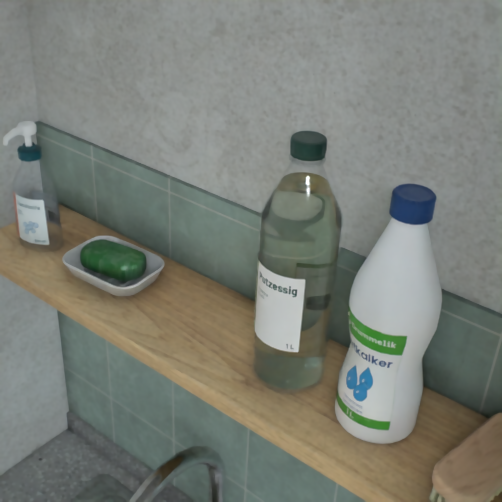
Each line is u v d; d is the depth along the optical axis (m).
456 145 0.658
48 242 0.968
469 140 0.648
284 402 0.747
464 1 0.603
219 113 0.830
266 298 0.709
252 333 0.843
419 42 0.643
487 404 0.738
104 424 1.289
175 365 0.789
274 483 1.029
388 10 0.649
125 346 0.831
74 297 0.889
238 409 0.739
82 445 1.338
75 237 1.012
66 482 1.263
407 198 0.594
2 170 1.047
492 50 0.604
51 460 1.304
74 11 0.921
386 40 0.662
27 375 1.239
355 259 0.774
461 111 0.643
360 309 0.641
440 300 0.640
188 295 0.903
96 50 0.923
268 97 0.775
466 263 0.700
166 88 0.869
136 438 1.234
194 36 0.808
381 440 0.697
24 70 1.017
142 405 1.178
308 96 0.742
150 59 0.867
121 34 0.882
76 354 1.254
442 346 0.746
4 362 1.184
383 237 0.625
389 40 0.660
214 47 0.796
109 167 0.987
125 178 0.974
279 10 0.723
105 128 0.974
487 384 0.728
